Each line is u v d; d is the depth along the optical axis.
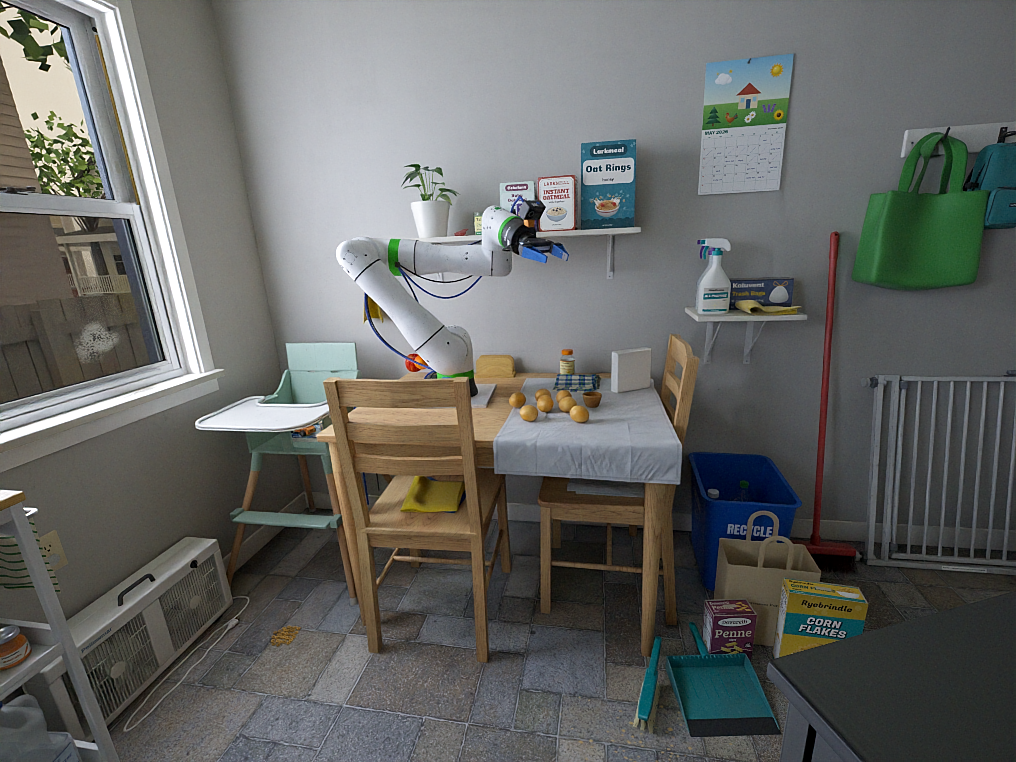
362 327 2.155
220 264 1.925
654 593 1.429
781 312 1.595
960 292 1.704
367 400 1.288
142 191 1.649
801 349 1.853
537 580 1.872
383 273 1.422
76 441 1.388
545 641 1.580
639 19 1.639
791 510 1.597
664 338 1.933
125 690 1.397
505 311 2.017
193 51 1.789
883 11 1.519
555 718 1.320
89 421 1.392
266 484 2.205
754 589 1.478
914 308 1.744
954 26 1.499
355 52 1.829
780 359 1.878
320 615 1.739
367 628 1.547
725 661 1.451
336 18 1.806
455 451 1.421
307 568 2.005
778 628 1.433
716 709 1.321
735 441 2.004
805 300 1.801
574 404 1.524
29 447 1.273
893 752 0.416
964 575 1.796
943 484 1.805
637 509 1.523
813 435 1.940
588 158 1.665
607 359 1.999
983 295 1.694
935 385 1.780
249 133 1.991
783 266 1.781
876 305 1.763
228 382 1.973
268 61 1.895
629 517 1.548
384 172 1.940
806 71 1.599
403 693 1.416
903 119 1.590
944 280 1.579
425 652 1.557
